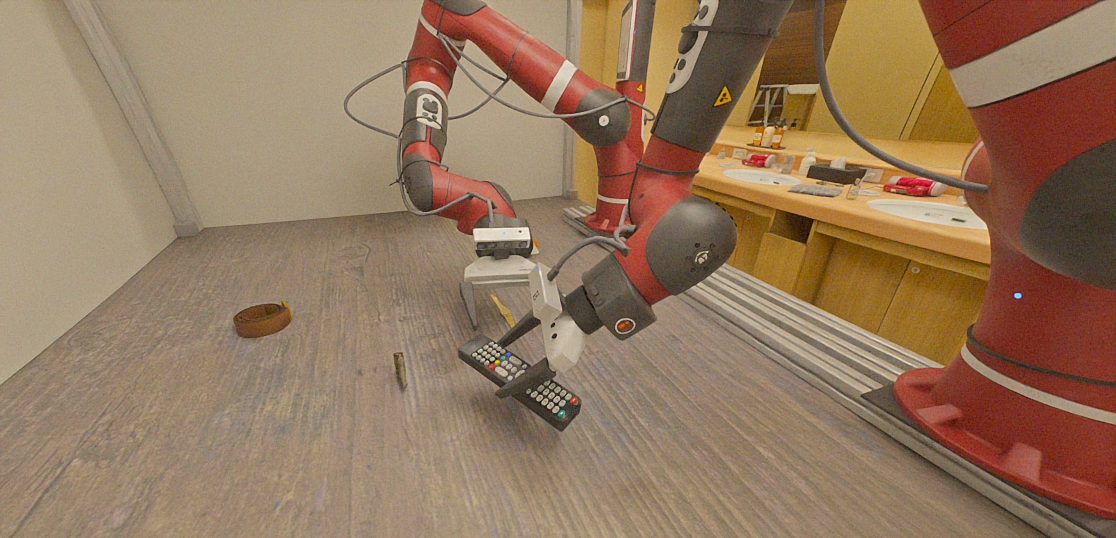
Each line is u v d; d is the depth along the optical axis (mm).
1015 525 490
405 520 464
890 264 2056
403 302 899
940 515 491
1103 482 473
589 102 903
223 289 950
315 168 1356
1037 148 295
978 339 518
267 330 782
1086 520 452
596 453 542
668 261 446
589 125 929
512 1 1389
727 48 472
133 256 1023
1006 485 498
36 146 838
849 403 624
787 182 2656
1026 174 307
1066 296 452
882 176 2383
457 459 532
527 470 518
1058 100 278
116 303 894
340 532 455
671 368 701
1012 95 300
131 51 1120
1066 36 266
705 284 935
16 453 569
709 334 796
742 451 551
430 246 1200
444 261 1102
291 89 1255
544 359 496
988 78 296
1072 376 453
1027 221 324
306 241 1223
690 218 446
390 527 457
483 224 718
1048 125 286
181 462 541
